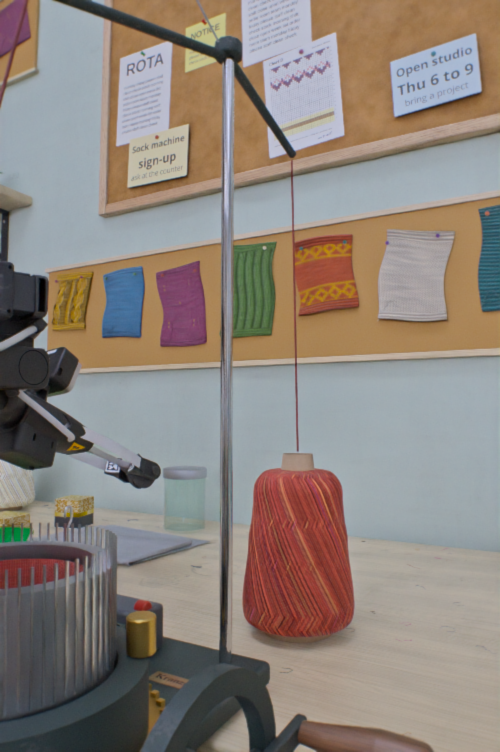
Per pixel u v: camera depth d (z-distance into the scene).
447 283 0.905
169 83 1.203
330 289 0.997
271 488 0.517
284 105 1.054
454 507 0.893
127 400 1.232
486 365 0.881
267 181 1.087
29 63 1.439
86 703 0.271
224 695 0.250
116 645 0.340
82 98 1.353
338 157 0.996
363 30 0.994
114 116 1.277
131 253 1.228
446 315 0.893
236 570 0.743
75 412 1.307
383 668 0.456
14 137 1.469
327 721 0.377
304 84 1.036
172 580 0.698
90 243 1.312
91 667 0.286
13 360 0.489
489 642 0.507
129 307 1.220
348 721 0.377
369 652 0.487
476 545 0.874
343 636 0.523
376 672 0.449
